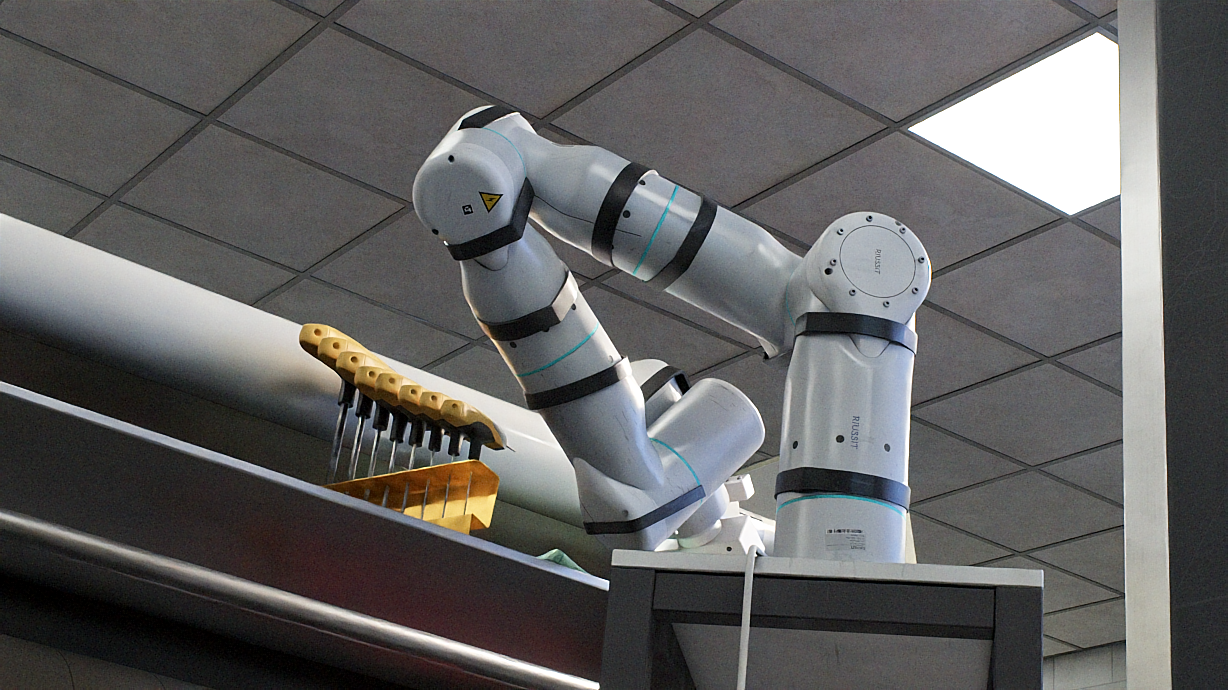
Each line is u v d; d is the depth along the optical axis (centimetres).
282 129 486.1
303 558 210.0
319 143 490.6
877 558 179.2
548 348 197.7
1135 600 274.5
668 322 564.9
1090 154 456.6
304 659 246.5
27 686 196.0
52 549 210.7
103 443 183.7
